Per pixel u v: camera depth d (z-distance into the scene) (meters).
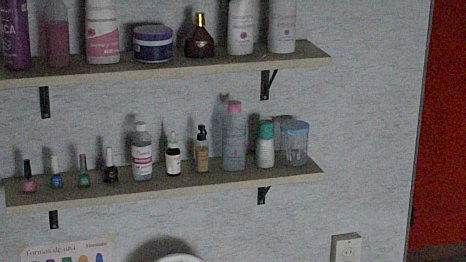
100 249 1.894
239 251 2.005
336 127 1.955
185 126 1.842
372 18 1.877
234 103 1.764
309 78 1.887
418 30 1.922
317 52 1.744
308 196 2.004
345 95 1.930
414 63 1.952
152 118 1.813
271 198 1.976
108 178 1.737
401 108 1.988
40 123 1.744
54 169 1.705
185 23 1.755
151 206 1.892
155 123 1.819
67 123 1.761
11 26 1.554
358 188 2.037
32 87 1.711
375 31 1.891
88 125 1.776
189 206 1.920
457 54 3.486
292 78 1.875
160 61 1.648
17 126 1.732
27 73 1.575
